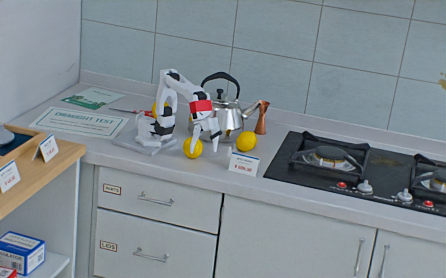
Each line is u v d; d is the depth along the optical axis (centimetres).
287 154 240.2
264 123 255.7
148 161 224.1
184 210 226.2
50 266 230.2
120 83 281.0
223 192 218.6
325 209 211.7
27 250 223.4
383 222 208.3
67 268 238.4
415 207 214.1
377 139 261.7
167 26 268.9
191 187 222.8
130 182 227.9
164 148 233.8
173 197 225.6
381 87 255.7
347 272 218.5
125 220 233.1
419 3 243.2
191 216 226.2
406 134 258.8
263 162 233.7
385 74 253.8
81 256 244.5
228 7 260.5
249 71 266.4
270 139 253.1
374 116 259.8
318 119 265.0
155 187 226.1
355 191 219.4
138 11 269.9
